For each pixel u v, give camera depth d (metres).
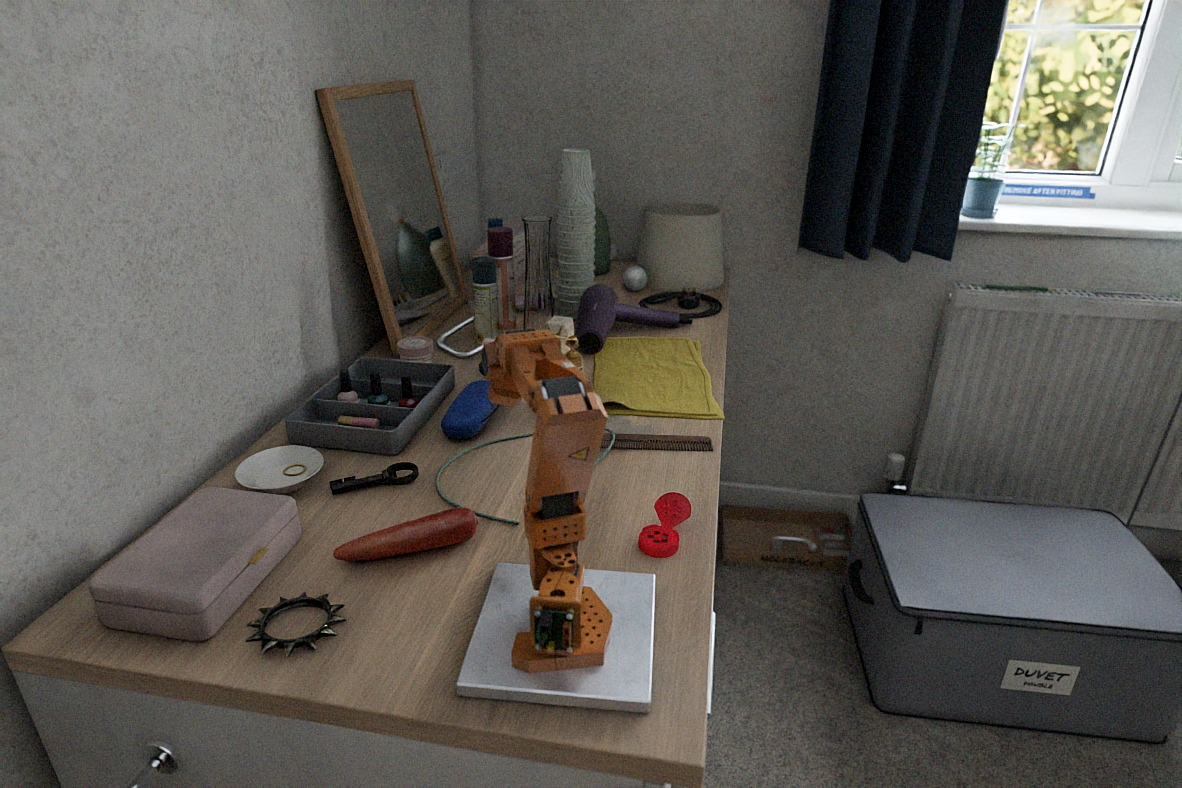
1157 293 1.777
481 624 0.712
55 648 0.700
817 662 1.690
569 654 0.654
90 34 0.759
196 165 0.926
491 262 1.340
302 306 1.189
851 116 1.596
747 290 1.960
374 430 1.017
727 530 2.143
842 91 1.603
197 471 0.977
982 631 1.436
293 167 1.132
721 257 1.767
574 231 1.476
